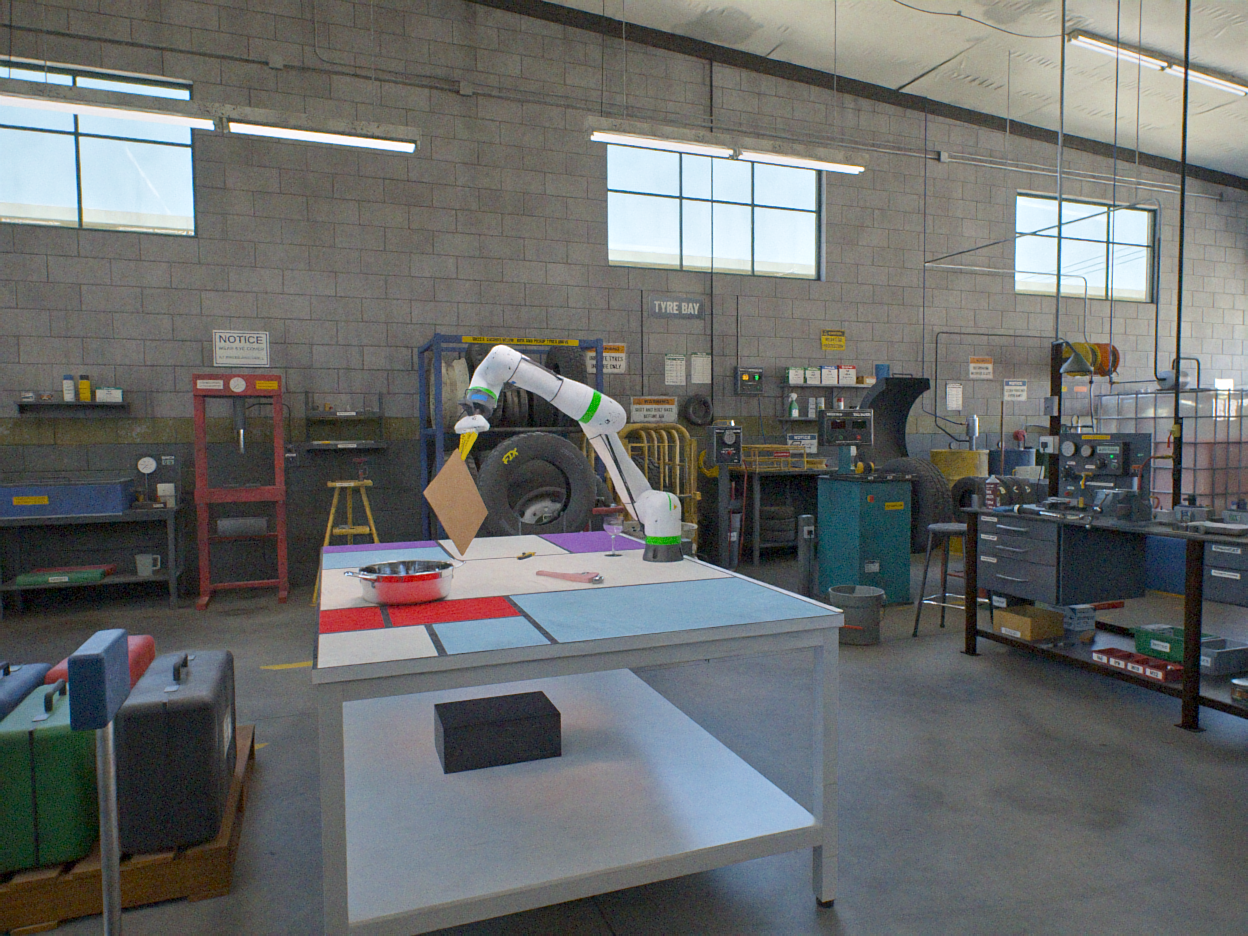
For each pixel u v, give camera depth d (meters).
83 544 6.094
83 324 6.030
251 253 6.415
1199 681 3.356
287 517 6.599
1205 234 10.390
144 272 6.157
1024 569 4.150
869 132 8.467
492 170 7.070
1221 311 10.568
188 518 6.341
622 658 1.903
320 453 6.668
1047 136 9.292
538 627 1.993
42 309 5.937
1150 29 7.083
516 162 7.143
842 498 5.792
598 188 7.425
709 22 7.326
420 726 2.843
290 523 6.613
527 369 2.739
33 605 5.999
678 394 7.814
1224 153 9.782
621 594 2.383
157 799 2.161
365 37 6.647
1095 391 9.816
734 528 7.313
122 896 2.139
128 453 6.173
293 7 6.443
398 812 2.203
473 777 2.421
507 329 7.181
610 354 7.535
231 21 6.289
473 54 6.967
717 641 1.990
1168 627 4.009
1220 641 3.802
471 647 1.814
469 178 7.002
